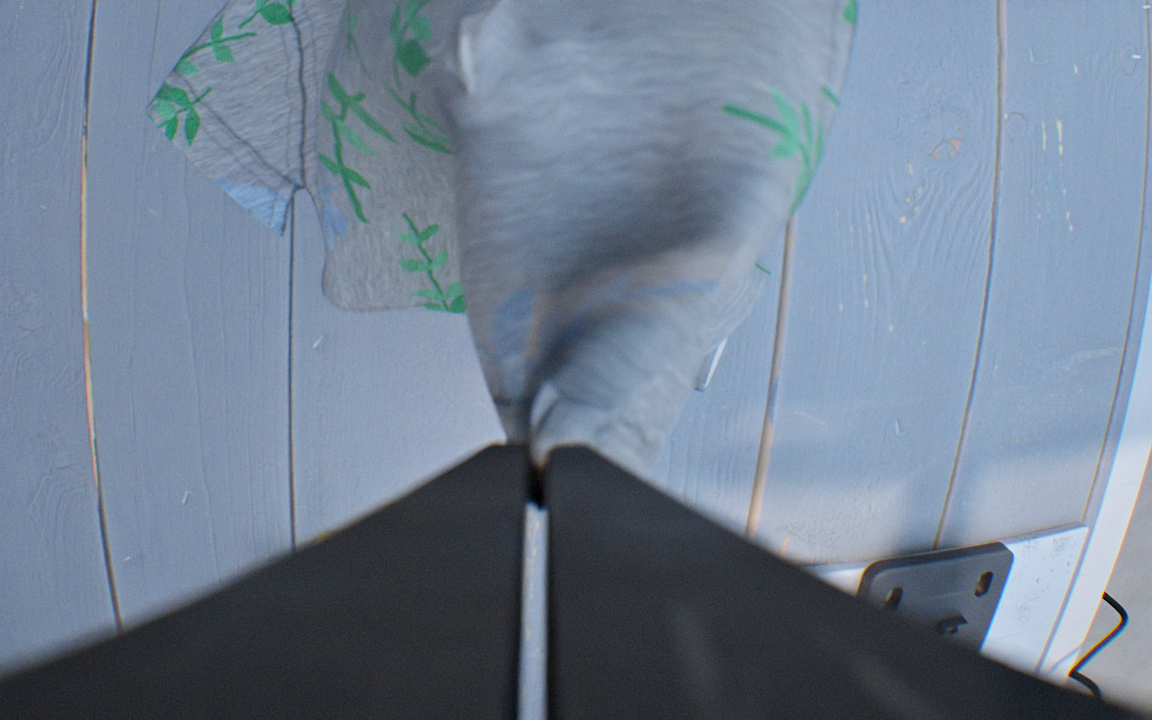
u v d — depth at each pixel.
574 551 0.055
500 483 0.079
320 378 0.303
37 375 0.309
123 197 0.310
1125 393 0.282
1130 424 0.283
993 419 0.286
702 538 0.057
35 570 0.306
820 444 0.291
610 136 0.137
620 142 0.137
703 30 0.139
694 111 0.130
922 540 0.285
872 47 0.297
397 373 0.301
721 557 0.051
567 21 0.144
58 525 0.306
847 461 0.290
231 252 0.307
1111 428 0.281
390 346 0.302
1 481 0.308
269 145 0.303
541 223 0.144
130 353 0.307
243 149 0.304
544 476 0.100
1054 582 0.269
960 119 0.293
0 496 0.308
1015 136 0.292
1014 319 0.288
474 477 0.082
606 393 0.104
